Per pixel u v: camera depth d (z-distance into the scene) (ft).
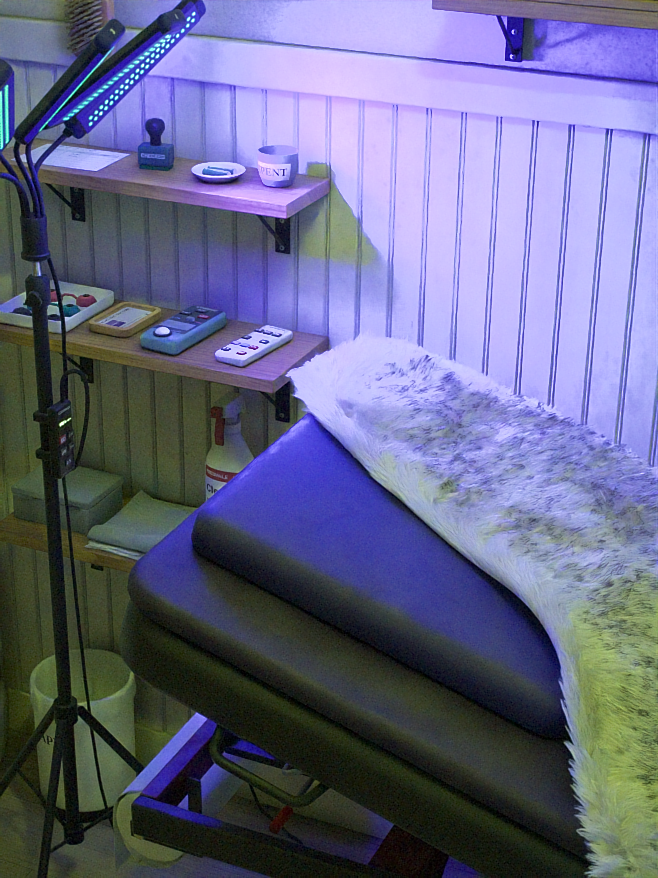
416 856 6.230
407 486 6.360
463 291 7.828
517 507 6.352
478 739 5.609
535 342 7.773
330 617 5.867
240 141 8.021
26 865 9.112
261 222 8.147
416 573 6.002
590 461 6.917
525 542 6.190
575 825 5.395
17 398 9.251
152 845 6.897
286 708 5.676
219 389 8.644
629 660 5.758
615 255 7.439
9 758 10.011
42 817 9.497
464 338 7.923
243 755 6.831
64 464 7.799
